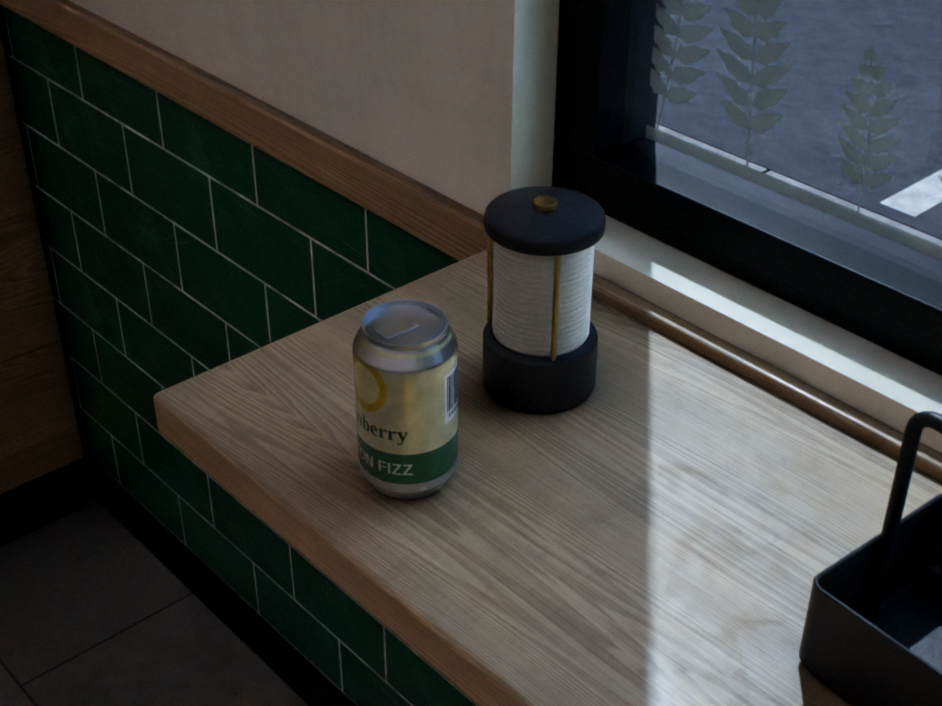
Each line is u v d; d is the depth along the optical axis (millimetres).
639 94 1136
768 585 805
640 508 864
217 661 1978
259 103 1392
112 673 1954
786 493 879
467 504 865
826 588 733
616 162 1119
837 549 833
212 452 920
